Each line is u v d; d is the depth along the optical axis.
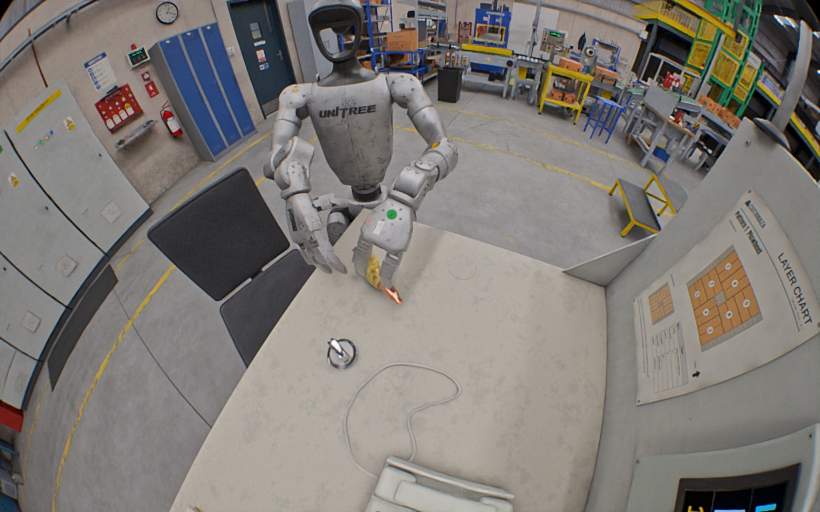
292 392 0.381
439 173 0.453
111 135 1.451
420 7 6.108
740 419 0.089
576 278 0.509
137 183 1.999
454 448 0.327
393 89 0.466
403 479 0.259
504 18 4.012
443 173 0.460
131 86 1.411
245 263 0.873
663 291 0.284
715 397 0.133
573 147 2.627
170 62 1.518
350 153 0.570
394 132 2.744
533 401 0.362
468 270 0.532
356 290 0.508
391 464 0.290
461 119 3.012
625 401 0.289
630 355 0.323
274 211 1.912
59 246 1.047
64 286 1.148
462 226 1.728
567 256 1.547
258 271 1.010
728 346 0.138
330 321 0.466
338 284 0.518
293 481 0.290
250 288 0.902
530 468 0.296
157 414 0.906
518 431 0.335
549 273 0.520
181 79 1.751
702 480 0.076
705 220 0.213
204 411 0.967
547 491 0.269
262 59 2.996
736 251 0.151
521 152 2.443
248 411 0.354
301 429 0.343
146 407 0.916
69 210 1.092
